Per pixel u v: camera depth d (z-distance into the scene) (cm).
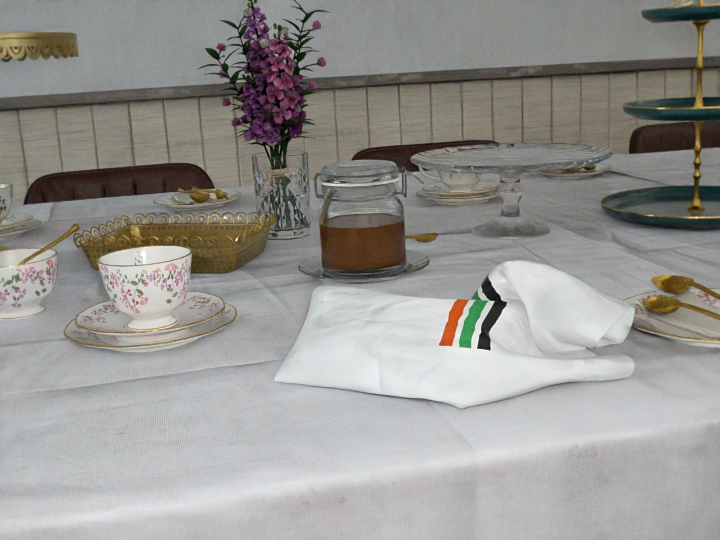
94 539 53.1
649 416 61.6
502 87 263.9
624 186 159.6
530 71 261.6
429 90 259.2
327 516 56.5
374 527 57.6
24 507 53.3
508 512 59.9
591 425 60.6
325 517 56.5
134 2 239.9
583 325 73.1
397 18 256.9
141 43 242.6
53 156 239.5
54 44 109.9
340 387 69.0
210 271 110.0
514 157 269.5
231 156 250.3
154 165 199.7
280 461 57.7
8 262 99.9
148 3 240.7
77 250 129.3
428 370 65.1
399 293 97.0
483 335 65.1
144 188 197.6
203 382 73.2
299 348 71.9
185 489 54.7
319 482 55.4
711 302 84.3
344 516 56.8
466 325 65.9
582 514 60.9
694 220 117.6
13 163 237.6
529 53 268.2
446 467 57.1
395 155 210.1
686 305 78.0
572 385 68.0
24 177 239.0
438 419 62.9
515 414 63.0
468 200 147.4
